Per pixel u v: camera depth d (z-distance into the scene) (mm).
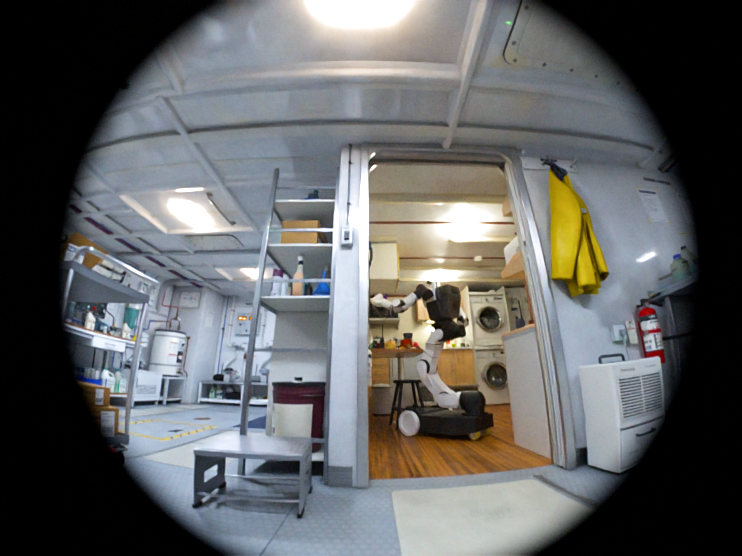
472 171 2084
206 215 2589
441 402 2286
